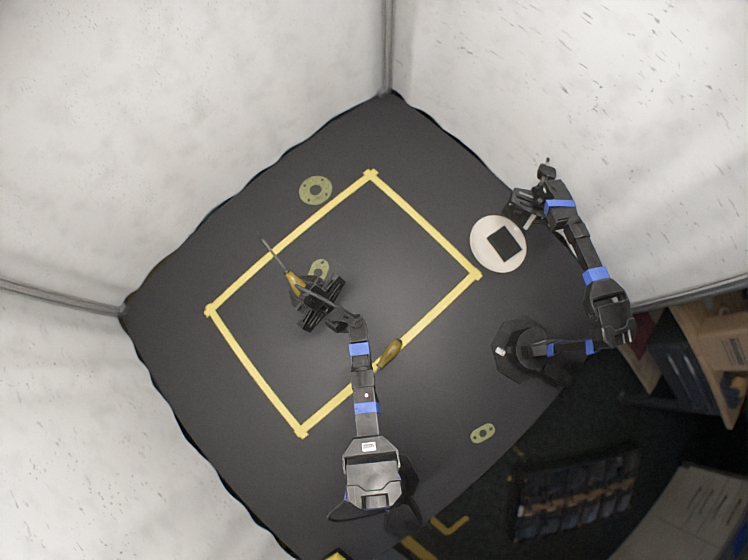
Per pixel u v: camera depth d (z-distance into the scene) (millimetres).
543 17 430
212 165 809
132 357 851
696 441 1365
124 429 599
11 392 315
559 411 1573
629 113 448
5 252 380
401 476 756
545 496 1346
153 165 654
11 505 168
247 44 564
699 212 430
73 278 651
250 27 521
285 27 584
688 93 291
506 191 985
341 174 1001
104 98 400
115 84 394
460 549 1409
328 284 694
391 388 862
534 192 641
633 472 1324
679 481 1311
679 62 264
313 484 804
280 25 567
